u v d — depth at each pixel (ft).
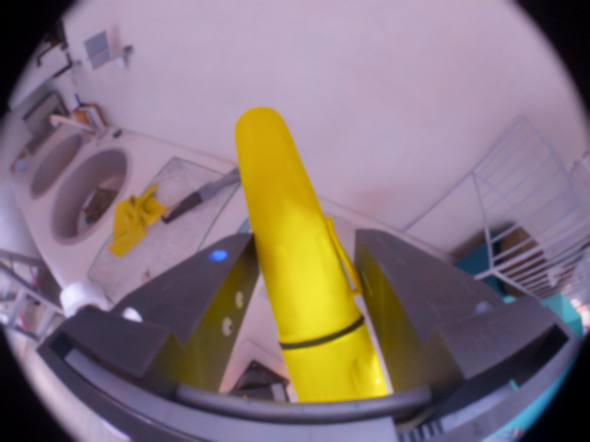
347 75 0.894
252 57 0.952
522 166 0.733
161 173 1.690
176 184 1.655
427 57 0.632
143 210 1.354
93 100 1.603
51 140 1.709
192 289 0.182
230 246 0.283
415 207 1.485
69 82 1.316
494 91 0.558
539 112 0.438
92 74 1.197
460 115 0.778
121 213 1.410
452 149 0.963
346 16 0.619
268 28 0.772
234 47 0.910
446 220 1.437
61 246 1.115
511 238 0.955
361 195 1.630
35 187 1.344
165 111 1.532
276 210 0.306
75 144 1.957
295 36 0.785
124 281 1.171
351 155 1.344
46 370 1.497
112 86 1.347
